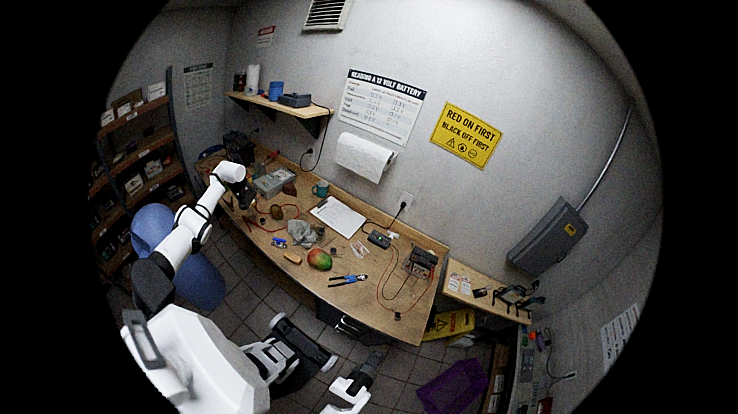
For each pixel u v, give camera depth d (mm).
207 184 847
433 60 554
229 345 190
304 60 758
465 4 327
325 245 870
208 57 744
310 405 591
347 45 639
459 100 606
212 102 1138
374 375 376
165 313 90
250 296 1140
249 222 798
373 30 555
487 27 359
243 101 1057
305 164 1180
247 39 761
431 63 565
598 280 478
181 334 90
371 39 587
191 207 1336
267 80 927
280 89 750
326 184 1130
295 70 814
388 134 825
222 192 454
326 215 1021
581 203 455
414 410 683
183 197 1025
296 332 953
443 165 792
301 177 1223
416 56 571
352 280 753
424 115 709
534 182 604
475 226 870
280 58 794
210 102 1111
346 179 1089
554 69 302
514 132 557
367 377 341
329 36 631
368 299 714
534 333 688
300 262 729
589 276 537
